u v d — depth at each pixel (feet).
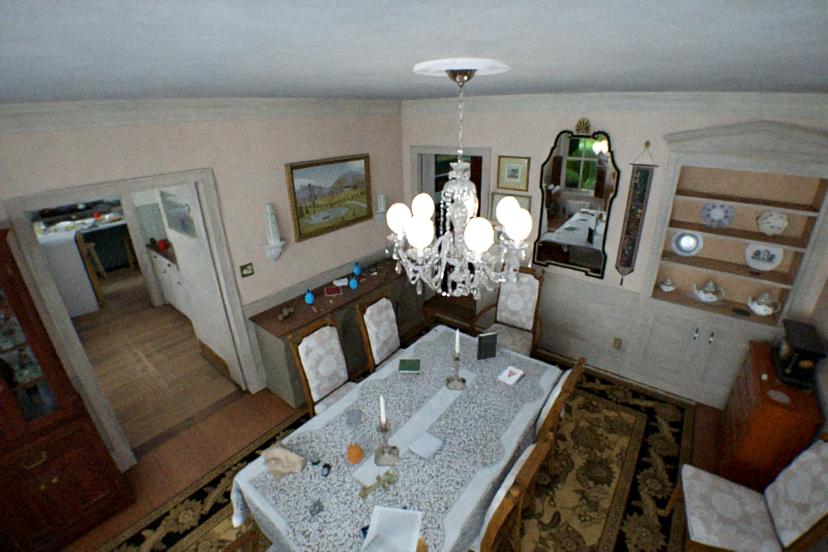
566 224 10.917
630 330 10.730
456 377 7.454
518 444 6.073
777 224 8.336
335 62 4.094
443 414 6.765
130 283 18.689
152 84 4.865
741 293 9.470
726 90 7.081
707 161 8.227
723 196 8.853
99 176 6.789
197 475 8.157
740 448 6.963
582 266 11.032
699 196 8.832
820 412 6.238
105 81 4.175
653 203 9.331
